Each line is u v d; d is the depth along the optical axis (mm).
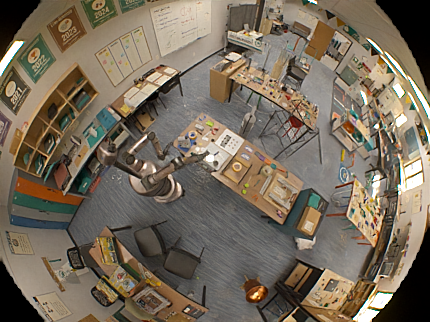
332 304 729
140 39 1741
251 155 1832
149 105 2820
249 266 1926
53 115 1073
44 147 1162
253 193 1663
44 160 1225
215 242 2102
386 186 2189
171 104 3060
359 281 1150
